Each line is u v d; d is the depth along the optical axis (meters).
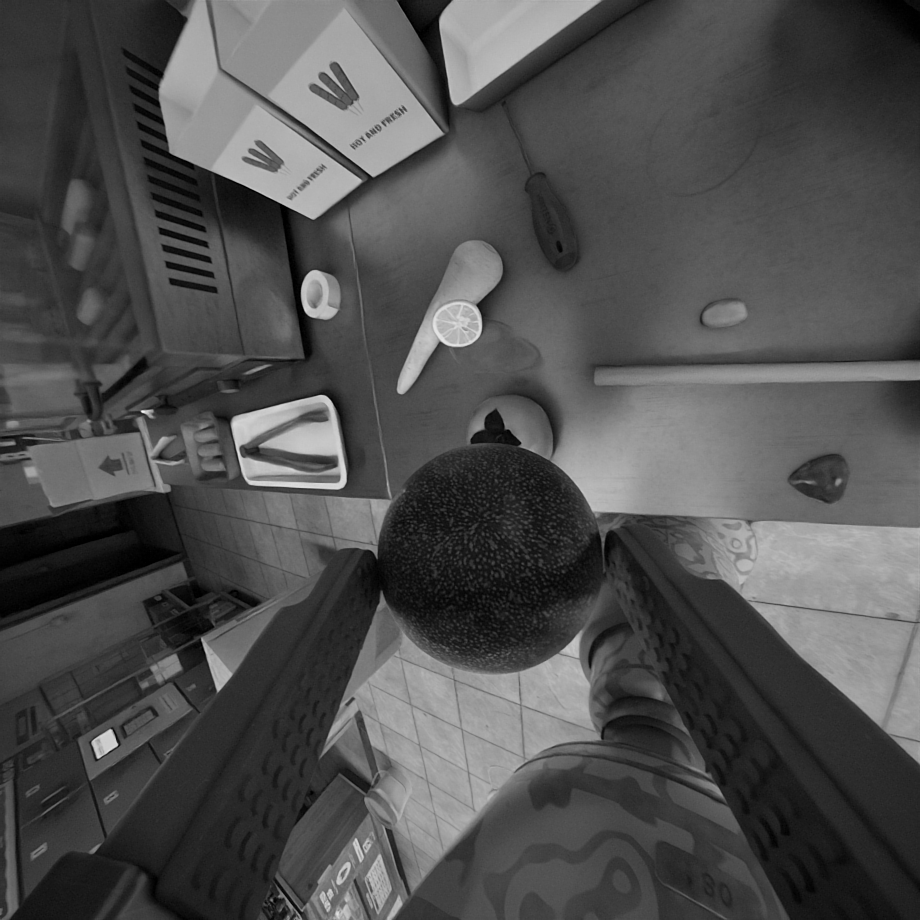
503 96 0.231
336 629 0.070
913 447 0.167
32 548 5.358
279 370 0.477
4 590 4.187
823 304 0.174
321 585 0.078
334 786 2.738
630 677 0.402
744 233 0.185
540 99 0.222
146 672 2.200
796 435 0.196
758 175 0.175
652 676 0.390
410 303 0.329
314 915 2.011
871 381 0.171
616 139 0.206
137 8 0.244
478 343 0.301
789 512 0.207
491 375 0.302
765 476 0.210
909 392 0.163
